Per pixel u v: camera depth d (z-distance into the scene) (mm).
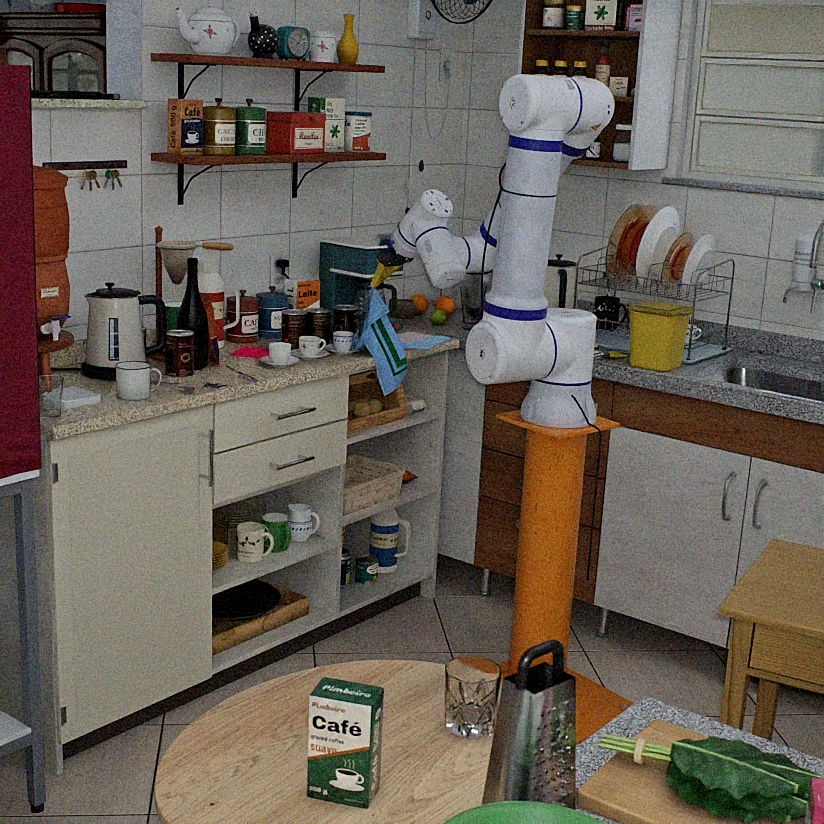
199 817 1558
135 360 3195
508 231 2953
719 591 3548
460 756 1733
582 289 4313
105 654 3010
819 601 2382
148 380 3002
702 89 3953
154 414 2956
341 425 3553
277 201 3841
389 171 4238
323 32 3698
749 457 3416
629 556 3718
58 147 3172
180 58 3269
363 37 3998
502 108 2897
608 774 1626
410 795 1631
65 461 2799
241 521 3709
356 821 1567
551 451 3186
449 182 4519
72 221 3253
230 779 1647
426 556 4122
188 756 1698
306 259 3998
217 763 1684
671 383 3494
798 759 1725
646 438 3610
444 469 4111
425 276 4519
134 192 3395
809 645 2292
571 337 3106
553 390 3146
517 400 3876
